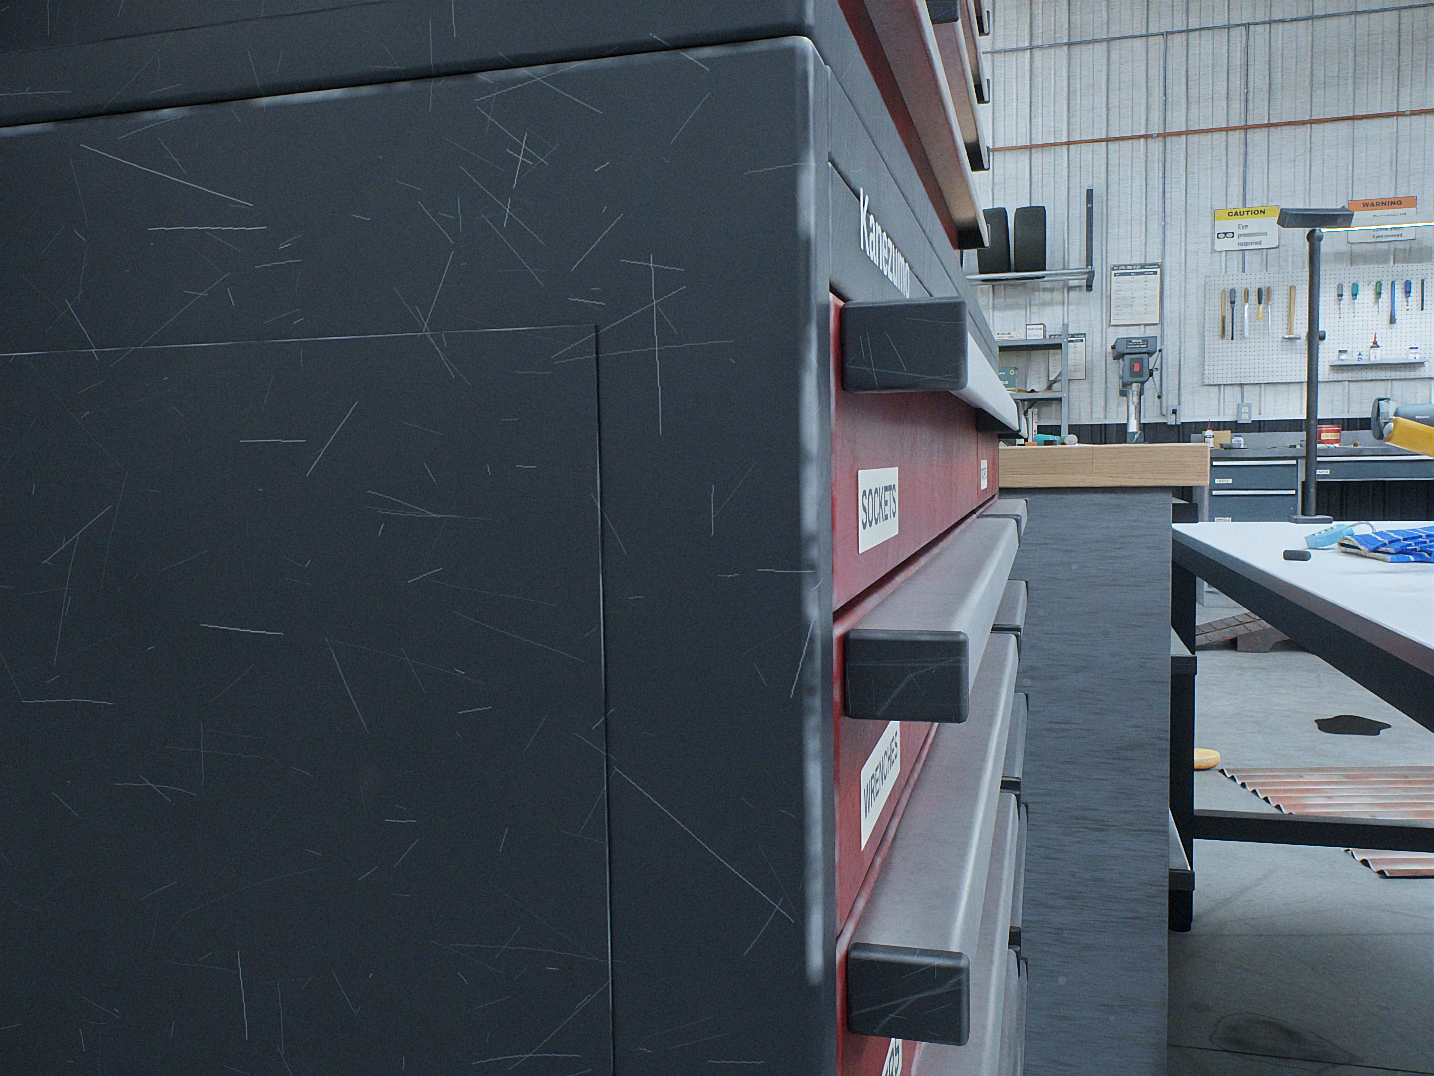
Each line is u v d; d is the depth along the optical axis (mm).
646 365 267
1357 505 7088
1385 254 6959
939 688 285
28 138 308
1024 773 1319
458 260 278
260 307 293
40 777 320
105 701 313
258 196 291
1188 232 7240
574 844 279
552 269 271
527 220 272
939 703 286
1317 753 3488
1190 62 7171
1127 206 7324
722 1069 274
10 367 313
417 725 288
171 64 295
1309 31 6969
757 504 262
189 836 308
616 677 274
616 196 266
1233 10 7088
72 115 305
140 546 306
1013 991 779
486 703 282
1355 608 970
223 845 306
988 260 7139
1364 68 6921
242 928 306
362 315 285
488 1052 289
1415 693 841
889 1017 294
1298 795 3055
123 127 300
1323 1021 1852
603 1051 280
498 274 275
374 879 294
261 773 301
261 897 303
